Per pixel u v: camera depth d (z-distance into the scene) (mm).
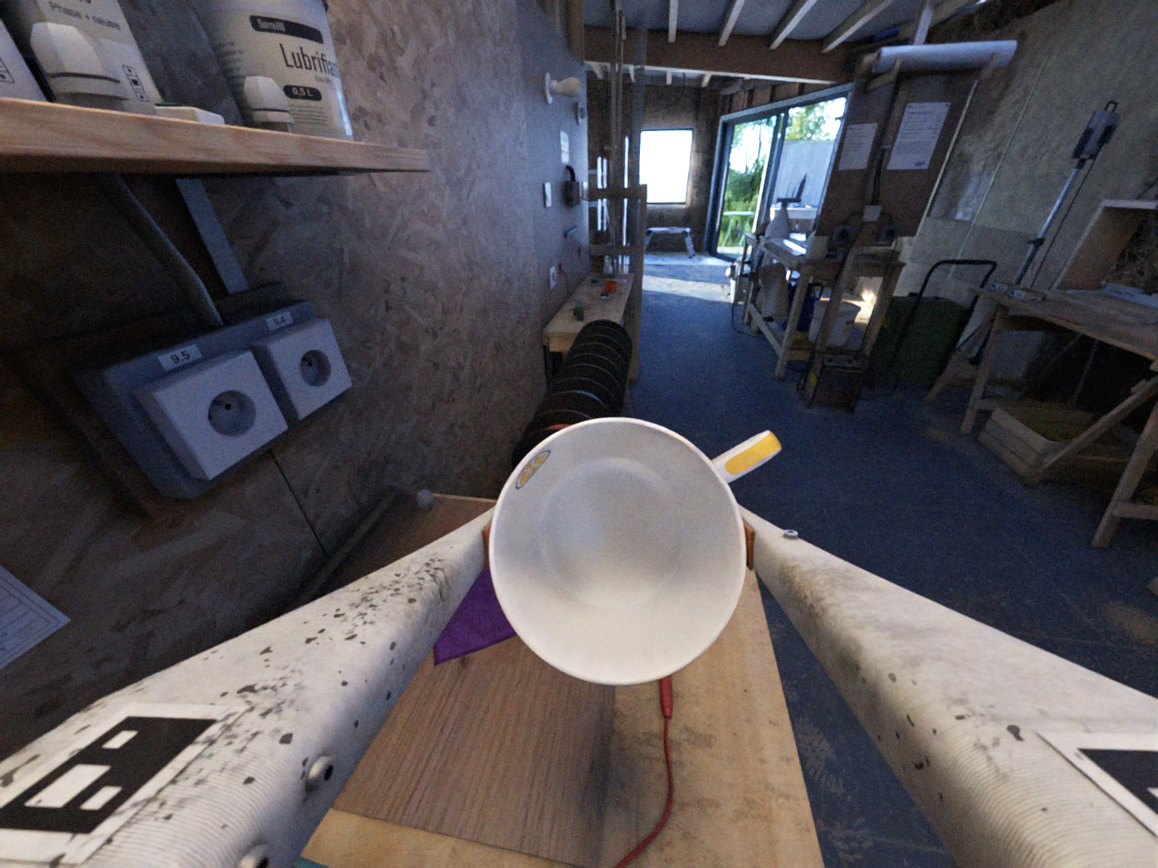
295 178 473
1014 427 2062
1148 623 1339
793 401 2716
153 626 364
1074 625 1339
